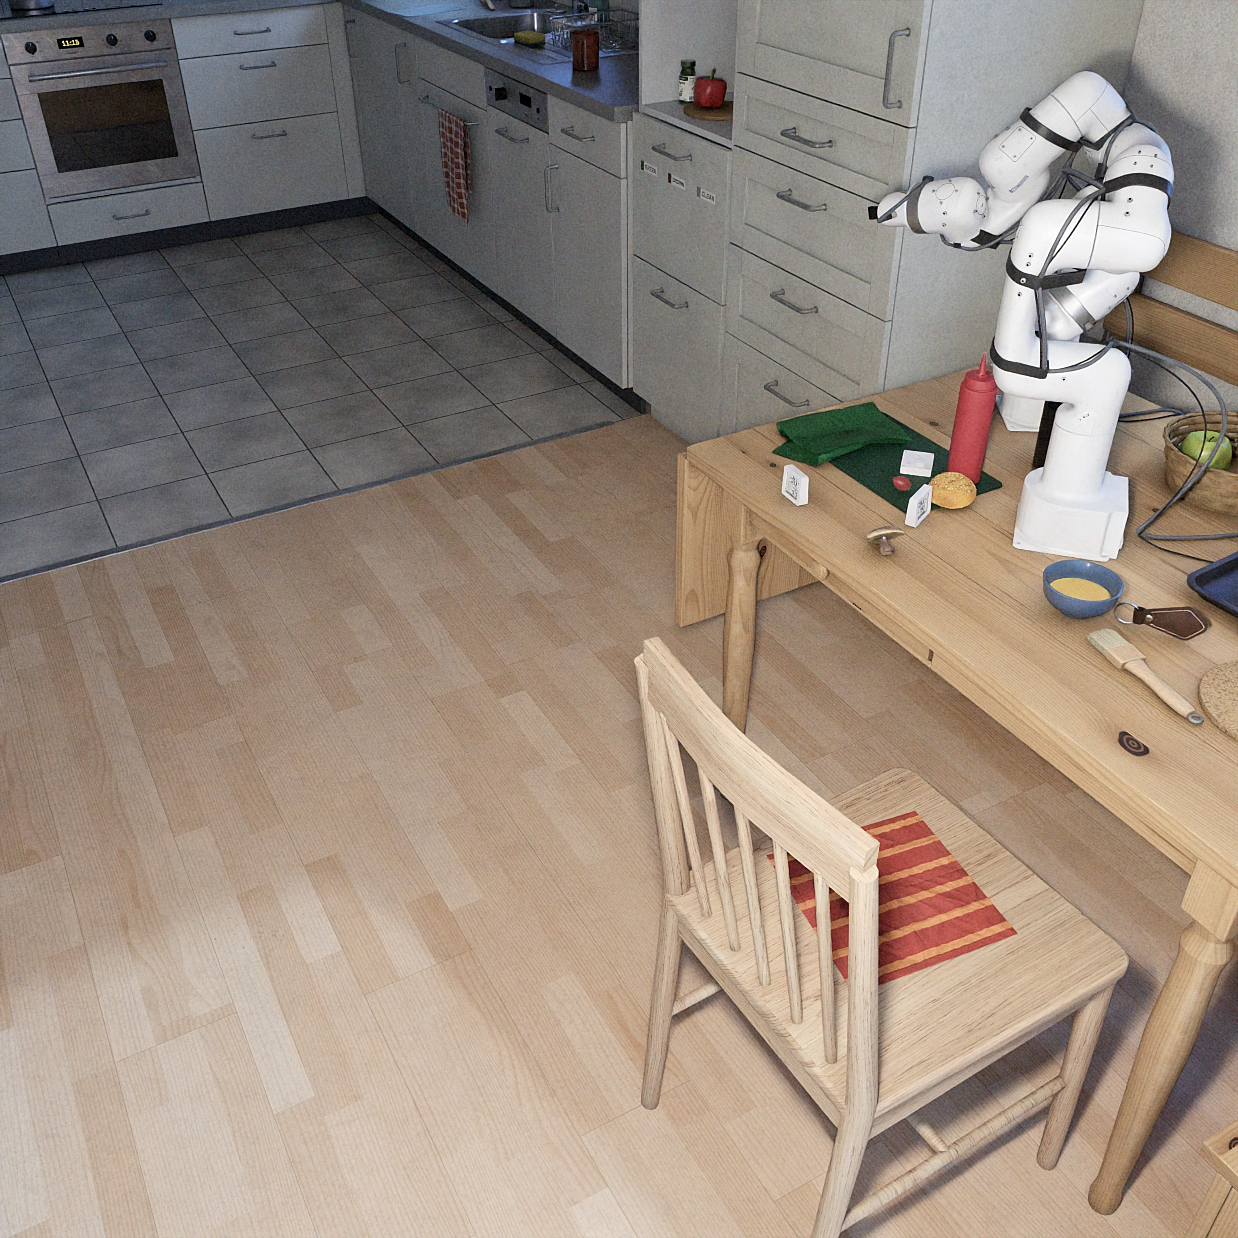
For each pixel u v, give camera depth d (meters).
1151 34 2.489
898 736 2.545
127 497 3.399
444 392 3.932
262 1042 1.958
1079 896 2.187
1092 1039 1.586
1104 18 2.451
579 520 3.271
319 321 4.433
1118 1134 1.619
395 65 4.582
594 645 2.815
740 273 3.002
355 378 4.027
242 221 5.197
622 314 3.566
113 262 4.972
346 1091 1.885
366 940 2.124
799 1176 1.765
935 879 1.620
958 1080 1.451
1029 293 1.534
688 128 3.055
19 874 2.258
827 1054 1.386
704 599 2.210
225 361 4.151
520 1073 1.907
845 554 1.729
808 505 1.842
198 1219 1.723
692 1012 1.996
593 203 3.523
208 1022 1.990
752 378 3.105
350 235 5.217
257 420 3.782
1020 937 1.542
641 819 2.356
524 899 2.195
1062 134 1.777
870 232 2.551
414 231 4.924
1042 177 1.829
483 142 4.078
